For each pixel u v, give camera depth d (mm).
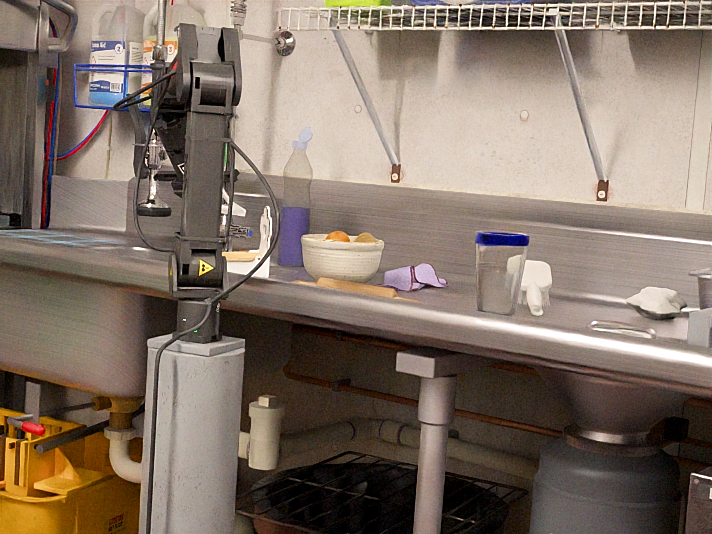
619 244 2227
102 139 3150
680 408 2236
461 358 1673
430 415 1648
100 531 2507
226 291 1610
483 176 2468
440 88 2521
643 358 1378
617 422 1704
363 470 2270
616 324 1762
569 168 2352
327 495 2253
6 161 3093
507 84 2425
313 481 2235
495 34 2437
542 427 2361
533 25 2370
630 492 1680
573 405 1725
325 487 2131
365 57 2632
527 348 1468
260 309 1778
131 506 2605
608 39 2291
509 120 2426
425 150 2550
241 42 2846
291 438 2324
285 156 2781
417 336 1612
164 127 1864
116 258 1909
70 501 2384
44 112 2998
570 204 2339
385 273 2315
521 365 2434
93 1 3147
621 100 2281
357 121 2653
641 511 1680
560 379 1691
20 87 3047
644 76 2251
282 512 2141
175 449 1596
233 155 1622
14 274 2195
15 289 2195
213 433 1603
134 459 2831
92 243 2743
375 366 2653
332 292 1654
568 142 2350
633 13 2044
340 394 2715
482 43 2456
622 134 2282
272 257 2711
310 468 2238
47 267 2002
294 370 2793
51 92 3009
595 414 1706
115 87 2879
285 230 2534
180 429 1592
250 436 2274
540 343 1456
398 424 2538
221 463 1619
